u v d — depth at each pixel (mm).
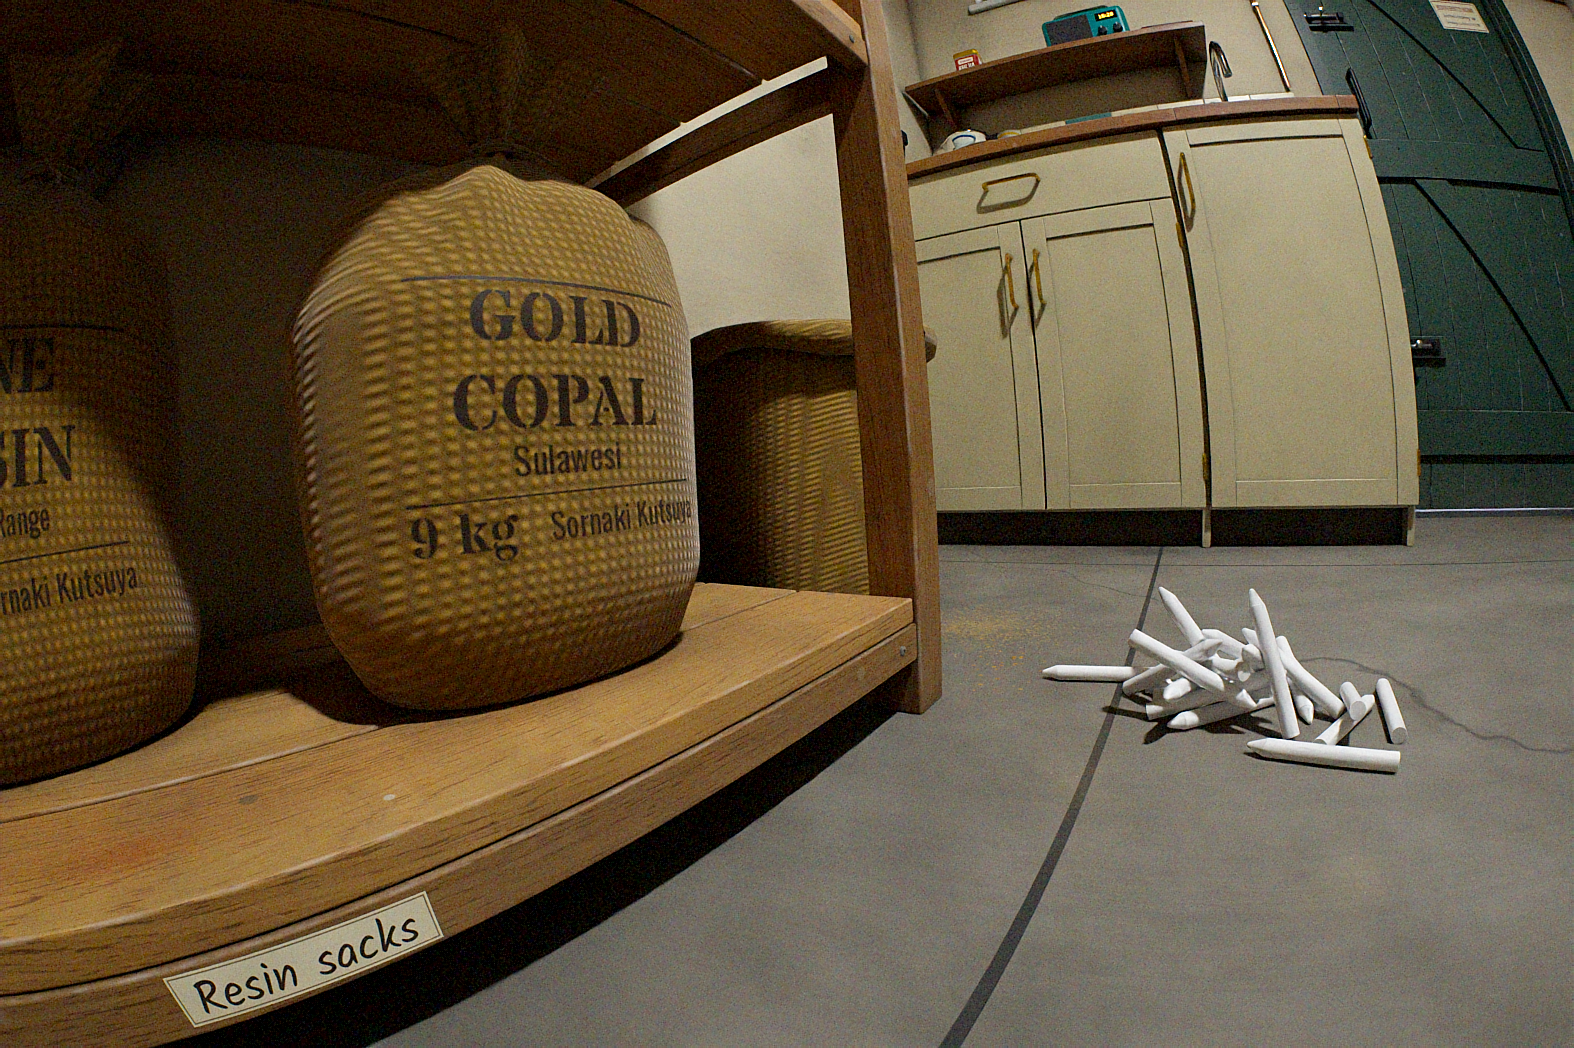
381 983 172
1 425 90
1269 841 233
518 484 262
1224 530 1052
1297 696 359
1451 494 1033
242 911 104
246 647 362
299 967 113
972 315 1260
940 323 1304
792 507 664
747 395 670
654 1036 173
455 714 264
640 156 792
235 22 203
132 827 108
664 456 335
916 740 434
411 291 226
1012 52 1515
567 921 241
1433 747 247
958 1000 186
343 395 218
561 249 281
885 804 348
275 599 425
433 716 260
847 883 273
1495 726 229
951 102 1599
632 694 296
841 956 220
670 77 465
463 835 177
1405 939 127
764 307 1035
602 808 228
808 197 1150
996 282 1219
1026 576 974
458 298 239
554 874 205
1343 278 803
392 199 232
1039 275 1127
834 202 1231
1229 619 608
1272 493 942
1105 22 1227
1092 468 1153
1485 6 528
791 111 497
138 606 169
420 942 152
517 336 259
